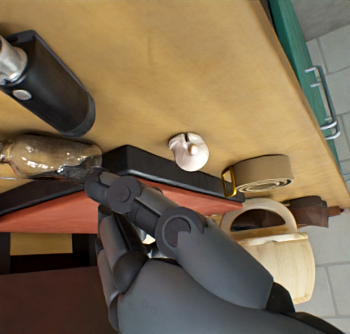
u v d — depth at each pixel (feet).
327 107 4.953
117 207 0.481
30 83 0.491
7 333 1.313
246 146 1.205
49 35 0.520
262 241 1.876
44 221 1.486
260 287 0.370
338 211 3.737
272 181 1.388
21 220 1.390
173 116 0.878
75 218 1.506
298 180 1.969
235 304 0.361
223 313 0.354
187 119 0.908
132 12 0.495
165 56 0.615
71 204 1.186
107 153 1.070
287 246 1.857
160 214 0.452
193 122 0.933
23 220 1.396
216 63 0.658
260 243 1.877
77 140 0.956
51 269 1.943
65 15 0.483
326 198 2.988
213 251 0.397
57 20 0.491
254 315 0.349
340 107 4.845
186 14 0.514
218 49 0.613
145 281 0.400
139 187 0.477
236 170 1.407
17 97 0.514
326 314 4.440
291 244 1.869
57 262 2.025
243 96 0.813
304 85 1.946
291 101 0.873
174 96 0.771
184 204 1.488
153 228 0.453
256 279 0.376
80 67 0.615
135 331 0.405
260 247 1.871
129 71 0.648
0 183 1.280
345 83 4.864
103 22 0.508
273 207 2.346
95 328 1.650
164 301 0.378
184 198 1.341
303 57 2.866
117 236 0.480
